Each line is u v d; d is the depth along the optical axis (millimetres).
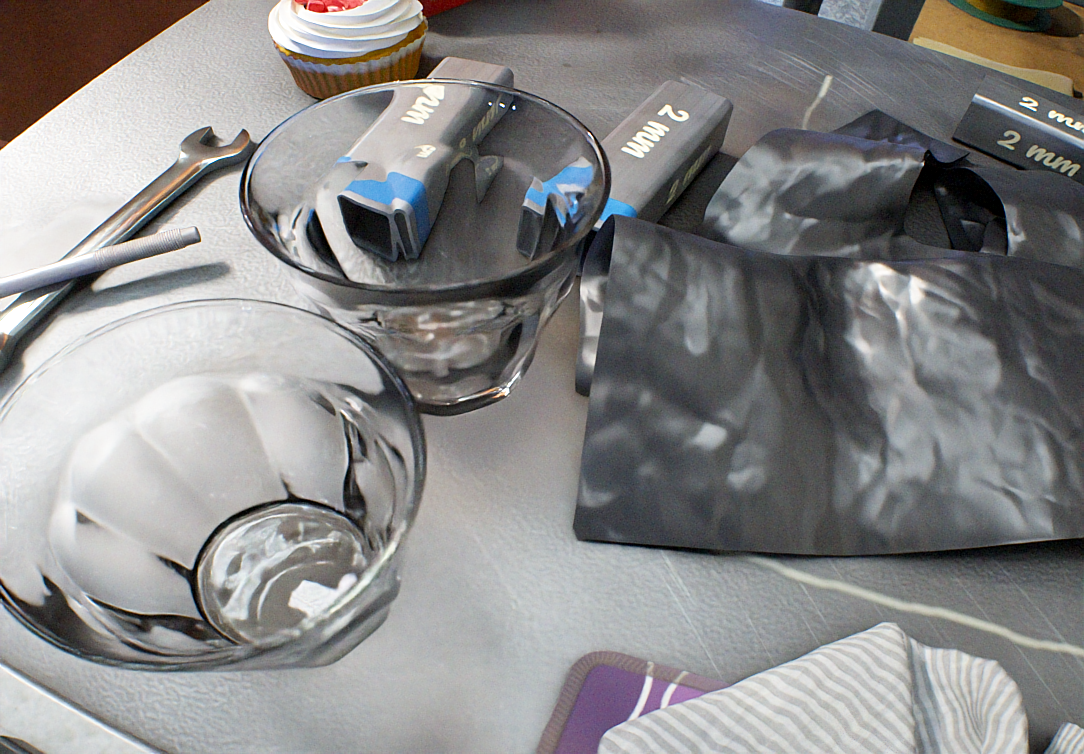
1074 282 262
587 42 380
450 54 369
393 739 193
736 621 216
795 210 297
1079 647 211
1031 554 230
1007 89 332
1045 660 209
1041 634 214
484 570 222
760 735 180
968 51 1060
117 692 195
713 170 326
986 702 176
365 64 321
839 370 256
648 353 236
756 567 226
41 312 263
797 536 225
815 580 224
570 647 210
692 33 391
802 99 361
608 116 344
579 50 376
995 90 330
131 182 310
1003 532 218
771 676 191
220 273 282
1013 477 224
